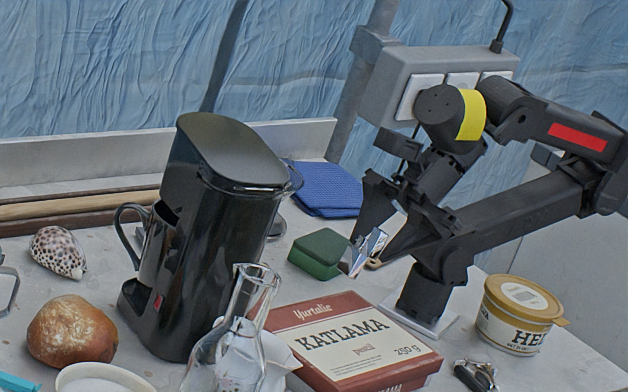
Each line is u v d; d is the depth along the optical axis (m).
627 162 2.034
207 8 2.556
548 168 2.793
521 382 1.947
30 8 2.317
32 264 1.859
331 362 1.759
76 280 1.854
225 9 2.589
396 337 1.863
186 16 2.545
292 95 2.822
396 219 2.313
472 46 2.694
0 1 2.254
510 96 1.889
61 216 1.950
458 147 1.879
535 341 2.006
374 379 1.754
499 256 2.881
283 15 2.683
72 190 2.080
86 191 2.038
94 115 2.505
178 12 2.531
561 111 1.952
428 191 1.880
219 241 1.683
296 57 2.770
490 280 2.041
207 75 2.649
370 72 2.764
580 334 2.756
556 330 2.119
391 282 2.106
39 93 2.414
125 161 2.157
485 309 2.023
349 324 1.858
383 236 1.862
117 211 1.816
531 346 2.008
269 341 1.702
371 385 1.754
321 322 1.842
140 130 2.158
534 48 3.250
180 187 1.721
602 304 2.721
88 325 1.660
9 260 1.852
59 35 2.385
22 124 2.413
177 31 2.551
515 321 1.990
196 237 1.686
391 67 2.520
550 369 2.004
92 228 1.993
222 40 2.635
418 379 1.839
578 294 2.756
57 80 2.426
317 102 2.868
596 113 2.081
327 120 2.417
